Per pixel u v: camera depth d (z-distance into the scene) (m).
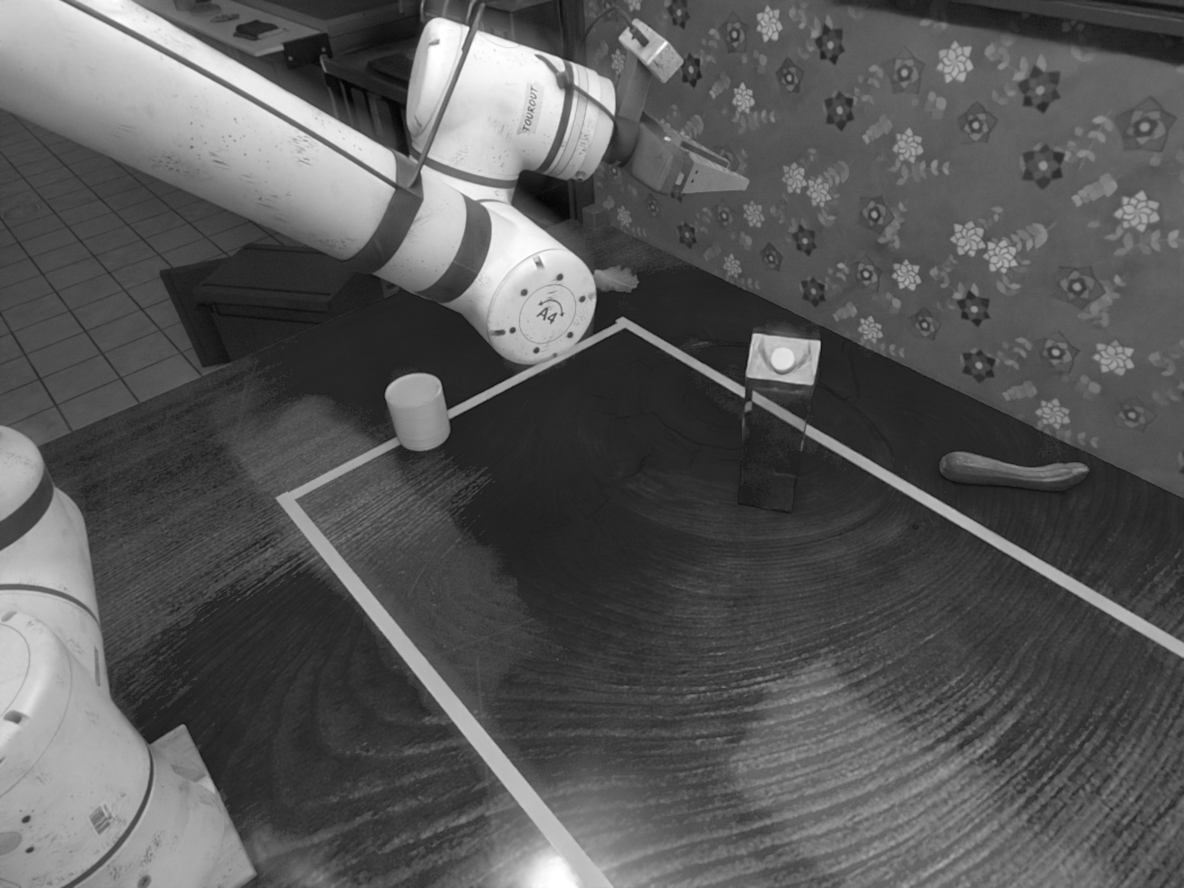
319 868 0.741
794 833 0.738
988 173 1.018
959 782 0.764
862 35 1.063
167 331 2.914
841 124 1.149
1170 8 0.776
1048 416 1.109
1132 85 0.855
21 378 2.741
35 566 0.687
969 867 0.708
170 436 1.240
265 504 1.112
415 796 0.787
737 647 0.892
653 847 0.737
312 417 1.253
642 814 0.760
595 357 1.328
